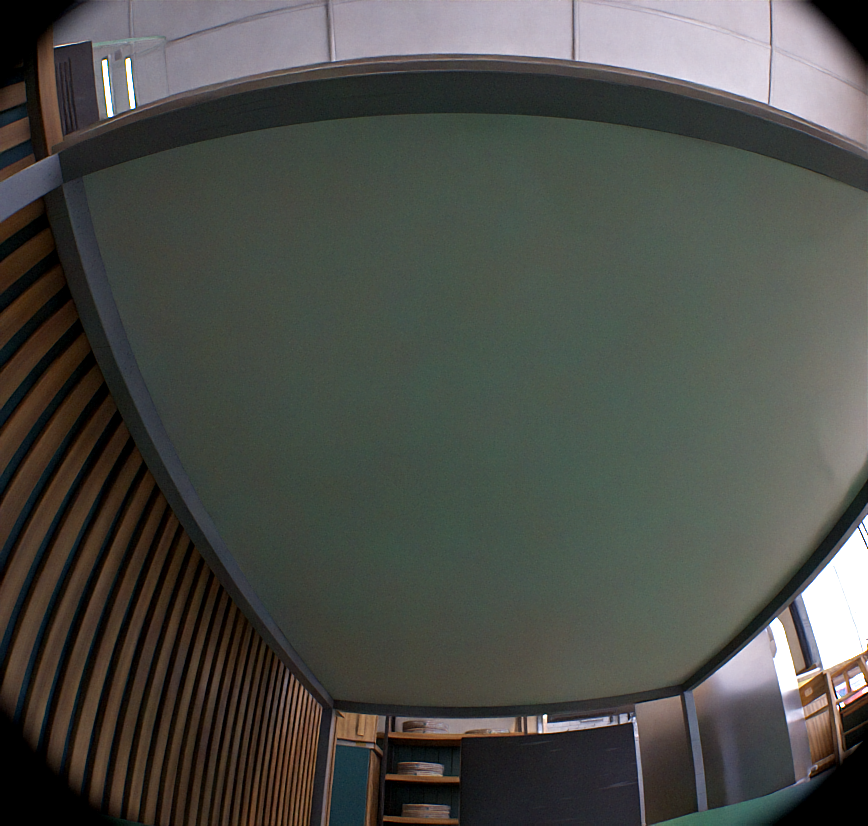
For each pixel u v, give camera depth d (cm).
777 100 187.2
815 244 40.7
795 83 176.7
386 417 58.1
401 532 72.6
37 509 49.6
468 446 60.8
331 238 44.2
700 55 180.8
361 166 39.7
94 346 47.6
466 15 181.7
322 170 39.9
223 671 101.4
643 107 31.8
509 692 127.0
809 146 30.9
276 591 88.0
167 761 65.6
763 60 173.1
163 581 82.4
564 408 56.6
